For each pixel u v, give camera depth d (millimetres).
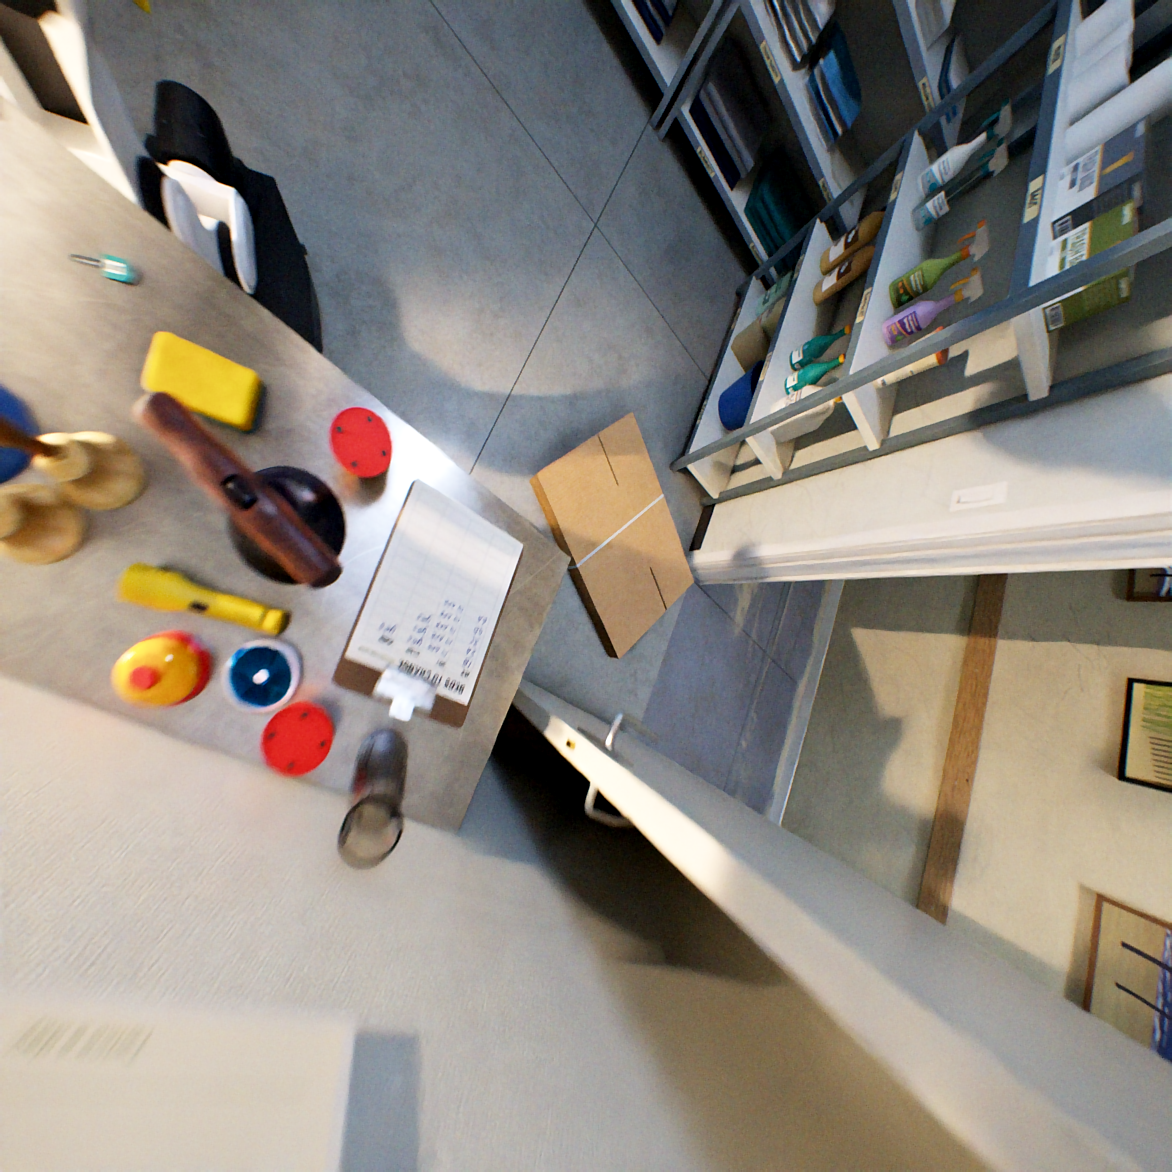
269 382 479
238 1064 213
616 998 463
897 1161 456
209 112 830
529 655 676
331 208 1220
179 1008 221
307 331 1069
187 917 275
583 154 1687
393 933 370
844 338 1741
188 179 808
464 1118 257
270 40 1122
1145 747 1439
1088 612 1716
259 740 486
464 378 1458
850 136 1826
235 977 258
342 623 530
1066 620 1767
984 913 1619
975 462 1066
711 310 2132
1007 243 1246
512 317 1546
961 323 928
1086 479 851
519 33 1517
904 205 1361
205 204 858
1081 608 1740
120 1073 184
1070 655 1711
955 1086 179
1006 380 1081
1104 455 841
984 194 1402
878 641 2451
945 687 2059
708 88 1700
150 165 580
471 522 613
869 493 1314
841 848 2161
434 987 340
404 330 1345
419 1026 299
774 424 1443
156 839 317
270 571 474
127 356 413
